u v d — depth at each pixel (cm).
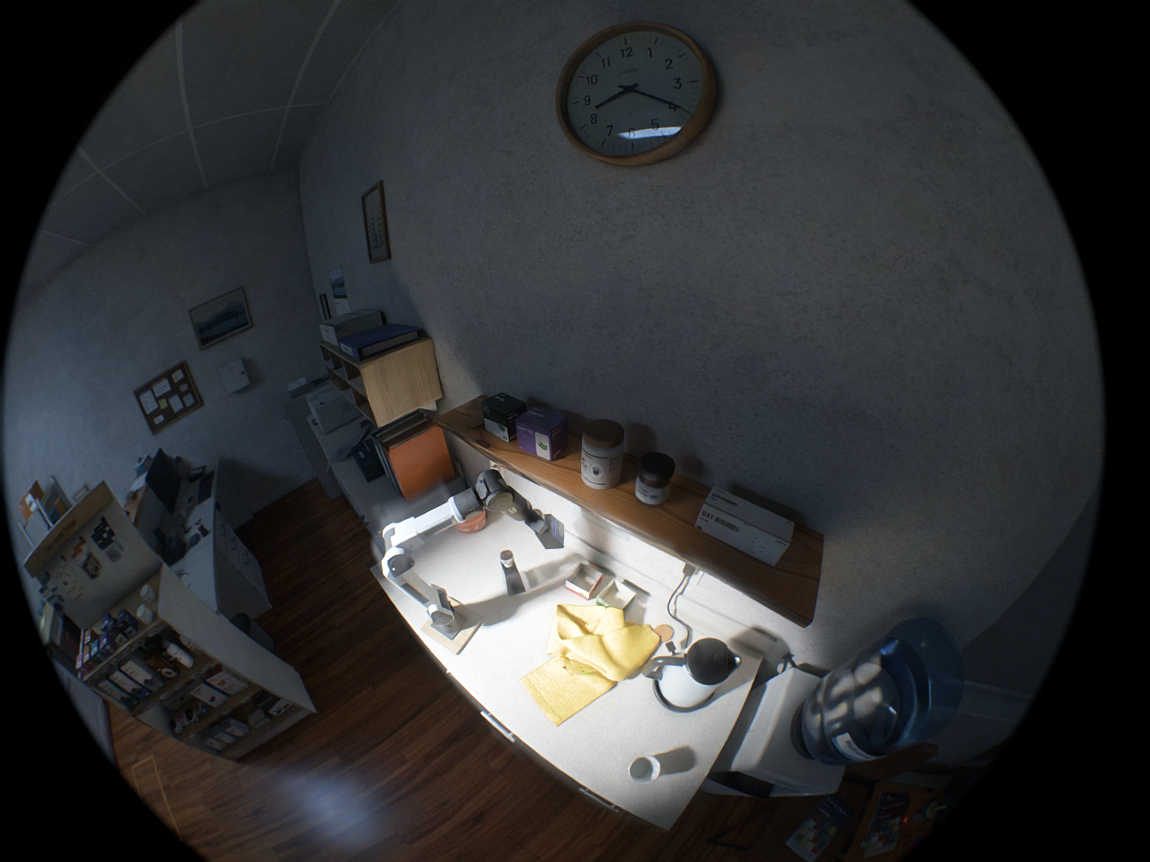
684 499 59.8
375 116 75.3
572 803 77.9
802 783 27.4
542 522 71.6
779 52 16.3
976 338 16.6
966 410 20.8
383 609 167.5
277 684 87.3
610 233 52.2
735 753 48.2
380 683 125.7
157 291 103.5
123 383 94.2
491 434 82.8
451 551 108.5
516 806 76.4
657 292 52.2
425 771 87.4
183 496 139.8
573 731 57.0
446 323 100.5
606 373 68.0
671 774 43.7
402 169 80.0
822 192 26.4
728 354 48.7
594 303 61.9
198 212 108.0
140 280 85.4
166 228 88.8
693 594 79.2
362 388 103.3
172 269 109.0
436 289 96.0
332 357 124.0
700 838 50.7
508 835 62.4
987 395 16.9
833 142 20.9
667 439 64.8
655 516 56.7
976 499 20.7
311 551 200.3
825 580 49.2
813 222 29.7
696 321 50.0
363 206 104.5
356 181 103.1
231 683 63.0
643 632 78.6
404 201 86.9
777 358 43.0
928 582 29.9
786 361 42.2
